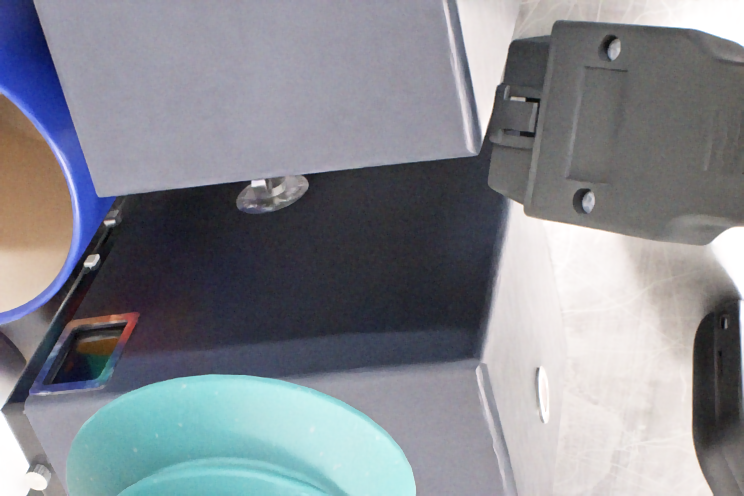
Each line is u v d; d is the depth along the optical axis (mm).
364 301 338
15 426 352
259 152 267
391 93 253
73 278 450
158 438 118
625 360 433
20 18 318
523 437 345
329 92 256
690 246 400
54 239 370
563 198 247
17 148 412
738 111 219
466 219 355
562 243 410
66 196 391
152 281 378
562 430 458
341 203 381
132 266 388
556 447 394
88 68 265
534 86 252
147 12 254
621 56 236
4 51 307
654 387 438
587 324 427
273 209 389
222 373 331
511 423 331
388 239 358
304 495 115
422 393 314
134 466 120
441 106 252
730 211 222
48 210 387
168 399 117
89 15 258
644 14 356
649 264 408
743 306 402
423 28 243
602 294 419
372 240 360
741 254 398
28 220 385
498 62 282
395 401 318
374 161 262
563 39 245
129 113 269
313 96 257
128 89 265
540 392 369
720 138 222
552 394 395
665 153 230
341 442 118
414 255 348
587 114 243
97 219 337
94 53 262
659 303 416
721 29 354
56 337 369
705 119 224
